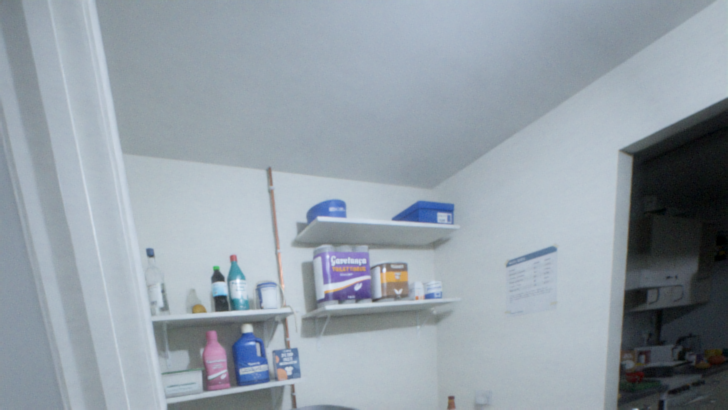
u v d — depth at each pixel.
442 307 1.920
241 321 1.434
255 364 1.365
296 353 1.411
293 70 0.977
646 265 2.323
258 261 1.497
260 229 1.485
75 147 0.395
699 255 2.790
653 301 2.388
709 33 0.949
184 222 1.353
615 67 1.128
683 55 0.997
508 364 1.629
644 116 1.088
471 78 1.095
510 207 1.502
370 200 1.701
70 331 0.424
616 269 1.240
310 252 1.597
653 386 1.946
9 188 0.442
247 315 1.287
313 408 1.490
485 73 1.081
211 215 1.393
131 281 0.446
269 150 1.330
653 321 3.062
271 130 1.217
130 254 0.449
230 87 1.008
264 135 1.239
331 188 1.604
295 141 1.296
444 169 1.654
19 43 0.374
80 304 0.426
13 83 0.376
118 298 0.442
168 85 0.973
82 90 0.402
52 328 0.423
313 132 1.257
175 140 1.205
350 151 1.406
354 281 1.506
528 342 1.529
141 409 0.469
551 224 1.371
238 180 1.422
